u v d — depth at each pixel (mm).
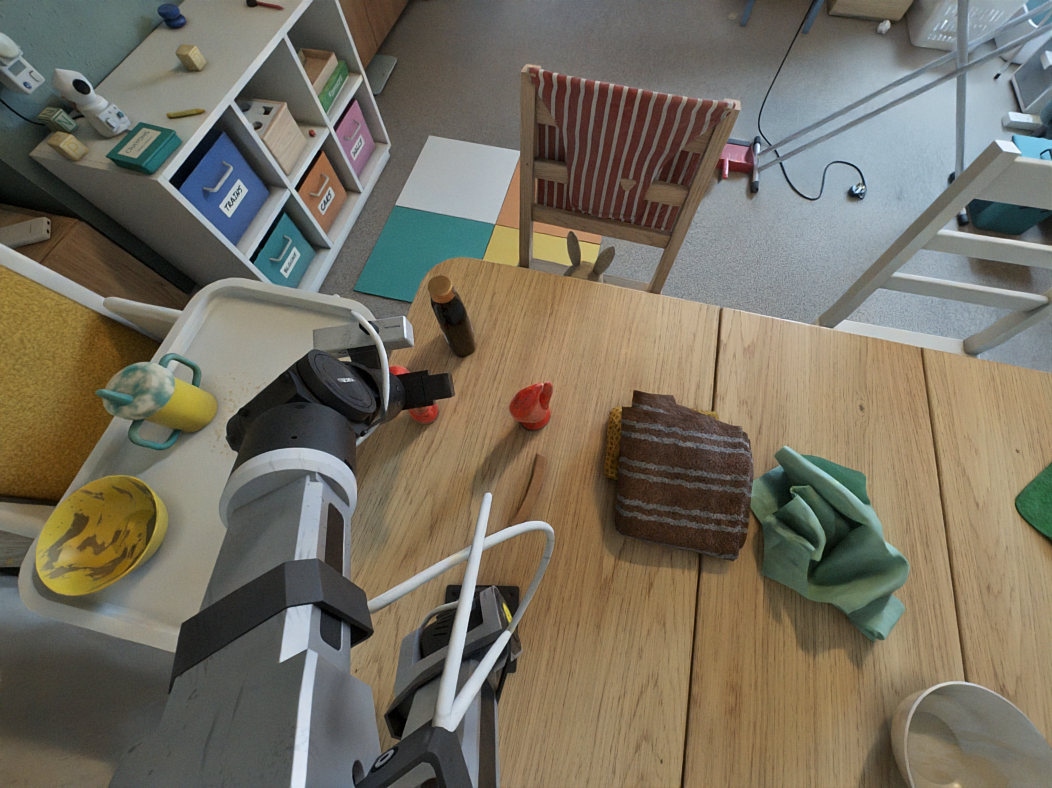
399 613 470
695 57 2065
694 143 683
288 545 150
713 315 623
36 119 922
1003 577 487
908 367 592
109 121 902
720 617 469
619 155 728
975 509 517
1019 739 391
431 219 1643
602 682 445
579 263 766
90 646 796
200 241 1092
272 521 163
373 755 117
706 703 438
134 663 776
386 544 498
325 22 1327
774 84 1988
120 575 445
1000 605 476
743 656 454
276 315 607
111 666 746
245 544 157
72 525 461
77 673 699
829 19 2200
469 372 586
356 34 1685
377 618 468
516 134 1842
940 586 483
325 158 1431
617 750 422
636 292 639
